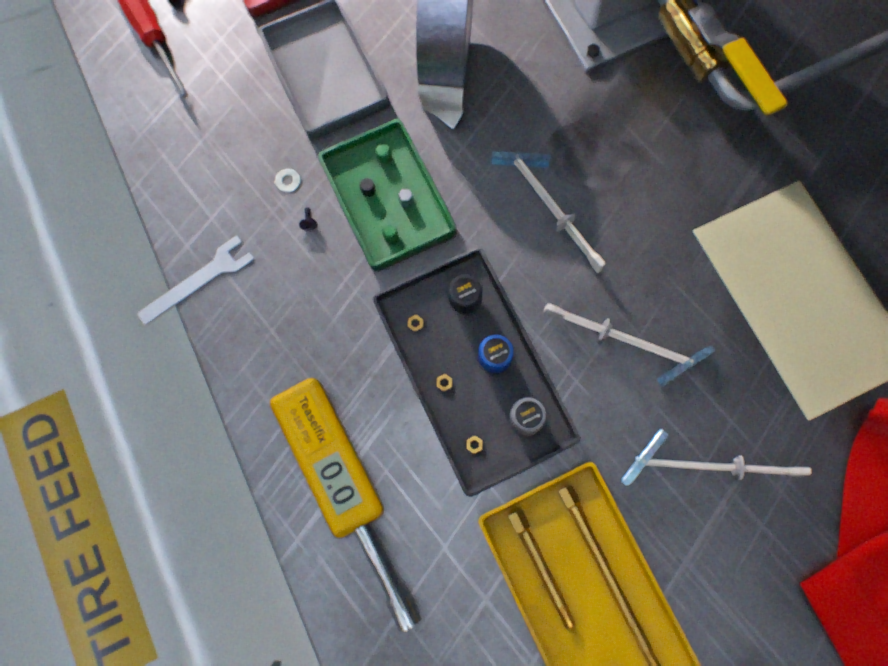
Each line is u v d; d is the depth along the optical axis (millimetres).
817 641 509
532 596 514
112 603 1365
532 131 608
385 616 514
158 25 617
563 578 517
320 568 522
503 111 613
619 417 548
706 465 525
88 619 1358
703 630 511
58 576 1378
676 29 578
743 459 540
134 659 1341
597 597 514
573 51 623
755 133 607
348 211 577
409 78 621
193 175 600
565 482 533
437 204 588
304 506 533
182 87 605
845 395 551
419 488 536
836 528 527
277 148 606
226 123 612
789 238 582
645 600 513
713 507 531
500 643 509
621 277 576
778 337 562
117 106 616
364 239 582
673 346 562
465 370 555
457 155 603
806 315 566
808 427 546
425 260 580
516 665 506
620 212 590
